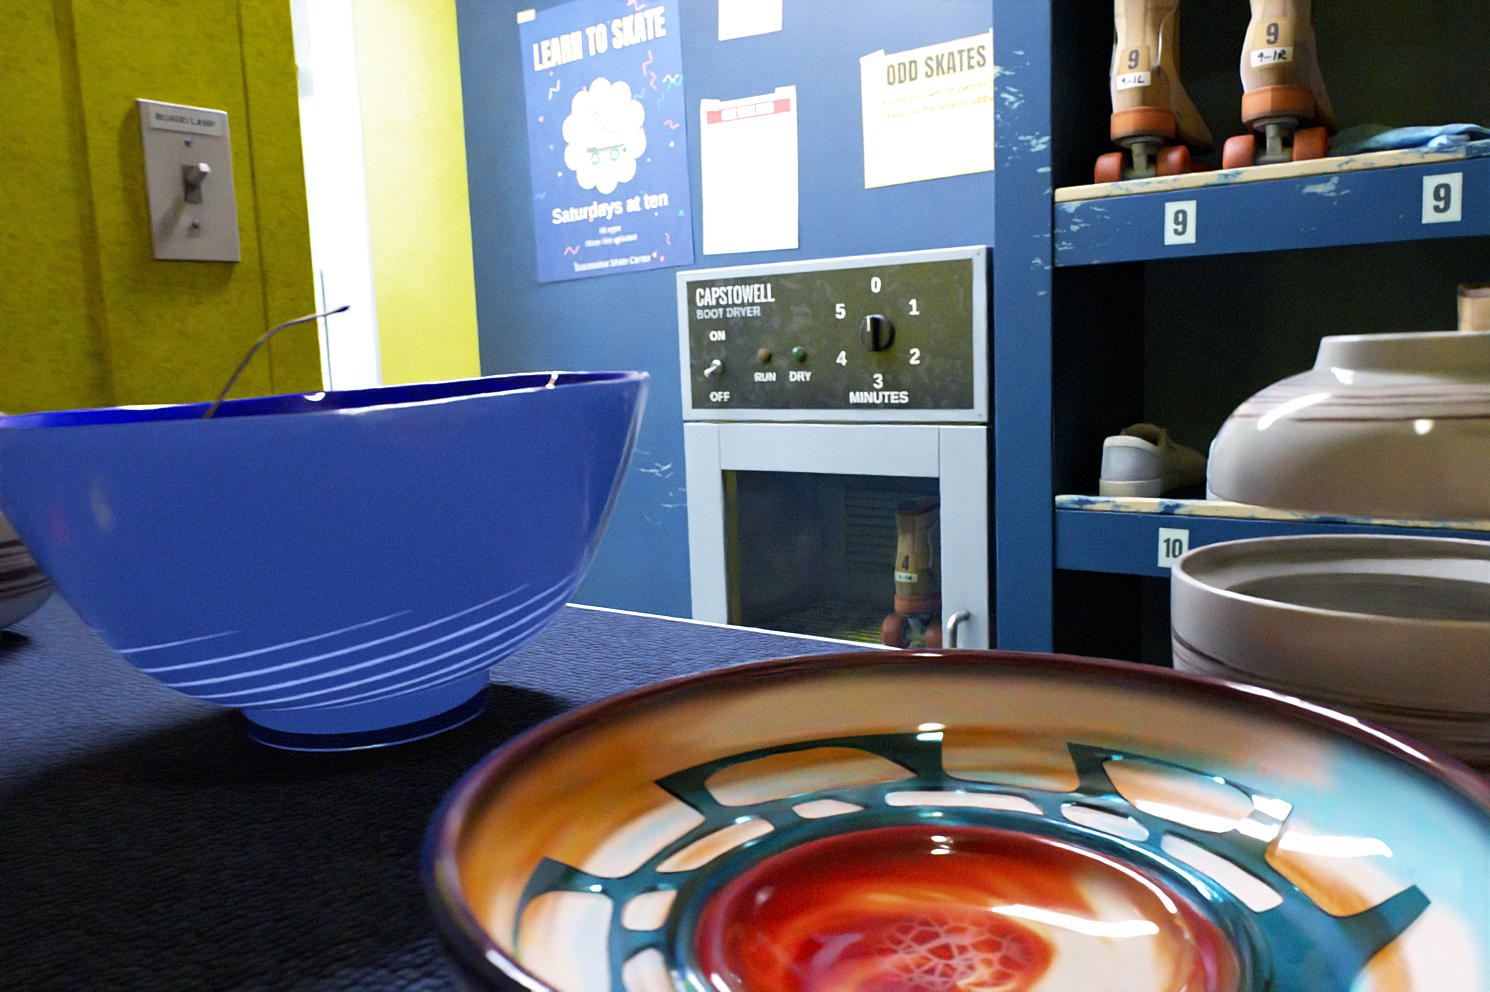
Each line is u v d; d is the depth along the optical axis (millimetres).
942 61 1934
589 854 254
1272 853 247
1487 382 277
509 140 2537
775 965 231
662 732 295
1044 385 1490
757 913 246
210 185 884
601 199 2405
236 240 904
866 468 1661
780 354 1721
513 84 2509
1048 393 1488
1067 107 1480
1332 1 1587
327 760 418
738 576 1959
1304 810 253
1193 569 352
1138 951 230
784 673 315
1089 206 1431
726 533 1836
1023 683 311
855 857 269
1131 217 1403
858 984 229
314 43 2426
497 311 2629
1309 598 372
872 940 245
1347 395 287
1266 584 361
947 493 1592
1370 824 238
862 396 1649
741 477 1952
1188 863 252
